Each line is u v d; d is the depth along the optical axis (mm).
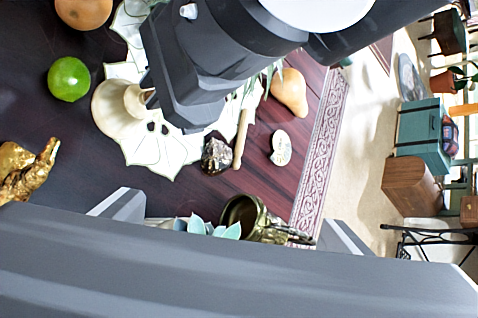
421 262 68
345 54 240
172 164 529
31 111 394
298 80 664
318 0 167
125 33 492
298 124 764
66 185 416
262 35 223
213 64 258
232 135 622
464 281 63
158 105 379
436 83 3520
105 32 471
